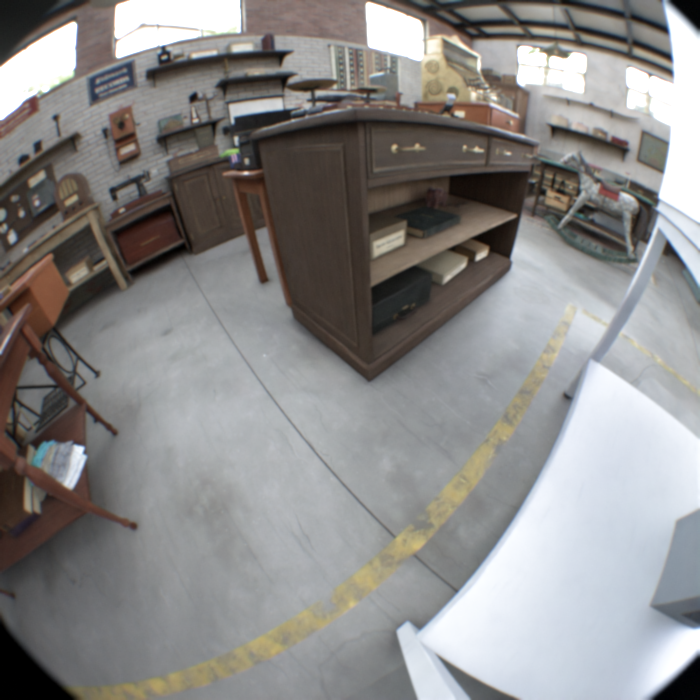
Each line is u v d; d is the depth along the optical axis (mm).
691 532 189
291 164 692
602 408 592
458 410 906
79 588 300
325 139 536
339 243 729
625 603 197
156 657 238
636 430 513
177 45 1047
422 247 968
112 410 915
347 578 535
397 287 1056
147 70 977
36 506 308
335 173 582
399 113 463
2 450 172
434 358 1092
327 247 787
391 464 780
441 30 2460
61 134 816
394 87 1053
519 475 705
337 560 573
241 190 1167
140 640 264
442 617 315
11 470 308
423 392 973
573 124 2663
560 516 414
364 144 488
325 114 457
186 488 703
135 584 415
